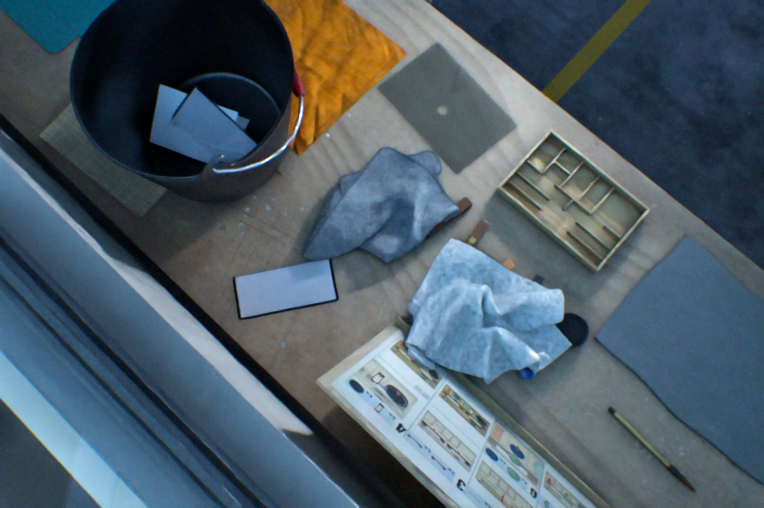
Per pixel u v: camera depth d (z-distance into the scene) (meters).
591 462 1.045
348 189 1.140
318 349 1.090
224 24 1.085
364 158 1.169
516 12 2.143
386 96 1.198
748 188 1.996
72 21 1.235
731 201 1.986
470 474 0.848
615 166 1.164
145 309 0.803
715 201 1.987
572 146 1.149
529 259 1.124
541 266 1.121
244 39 1.101
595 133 2.041
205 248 1.131
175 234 1.138
